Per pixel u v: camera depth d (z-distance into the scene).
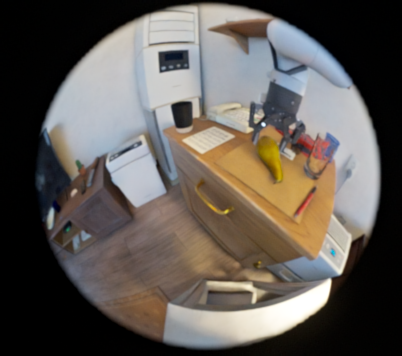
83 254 0.510
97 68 0.286
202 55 0.564
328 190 0.220
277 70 0.116
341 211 0.331
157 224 0.905
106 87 0.494
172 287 0.552
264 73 0.399
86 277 0.320
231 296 0.364
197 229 0.884
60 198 0.425
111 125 0.747
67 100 0.227
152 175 0.898
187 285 0.574
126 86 0.627
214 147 0.345
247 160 0.298
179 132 0.420
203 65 0.632
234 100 0.662
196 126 0.448
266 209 0.210
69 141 0.452
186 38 0.379
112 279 0.468
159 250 0.754
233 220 0.359
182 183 0.634
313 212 0.188
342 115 0.190
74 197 0.461
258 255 0.339
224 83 0.629
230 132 0.407
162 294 0.493
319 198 0.209
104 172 0.659
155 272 0.623
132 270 0.595
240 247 0.441
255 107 0.212
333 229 0.255
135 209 0.991
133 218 0.926
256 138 0.270
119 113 0.741
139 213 0.966
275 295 0.431
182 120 0.370
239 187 0.248
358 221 0.188
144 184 0.899
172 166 1.043
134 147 0.711
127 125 0.865
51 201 0.276
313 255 0.124
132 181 0.812
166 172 1.140
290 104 0.156
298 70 0.087
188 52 0.483
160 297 0.470
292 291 0.155
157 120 0.722
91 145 0.679
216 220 0.499
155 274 0.611
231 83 0.592
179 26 0.260
